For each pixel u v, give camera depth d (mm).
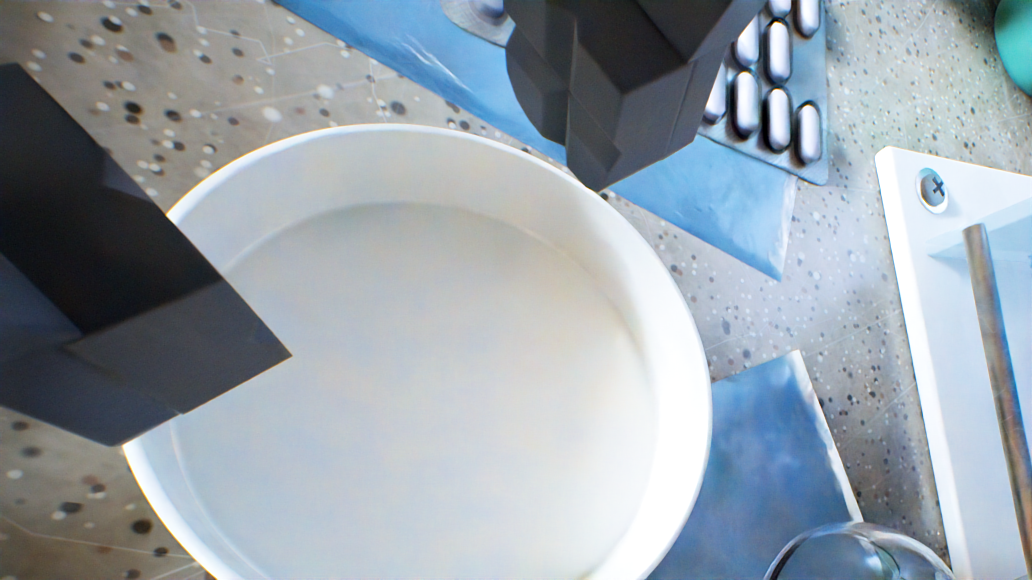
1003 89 292
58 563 106
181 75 123
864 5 242
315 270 126
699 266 184
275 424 119
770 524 187
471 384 139
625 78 60
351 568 123
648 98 63
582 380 154
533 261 151
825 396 206
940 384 227
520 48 68
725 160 195
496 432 141
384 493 127
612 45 60
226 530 113
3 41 112
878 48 244
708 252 187
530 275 150
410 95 145
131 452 89
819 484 200
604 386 157
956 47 275
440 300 138
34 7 115
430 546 131
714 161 192
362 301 130
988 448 239
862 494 210
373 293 131
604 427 156
